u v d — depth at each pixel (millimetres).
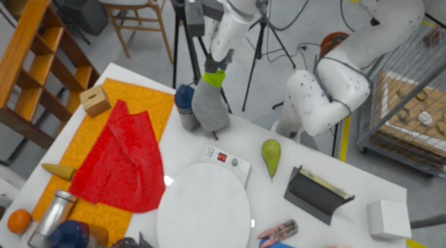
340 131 1570
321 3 2117
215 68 542
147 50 1835
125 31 1916
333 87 612
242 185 601
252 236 600
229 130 725
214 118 660
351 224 618
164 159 681
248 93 1686
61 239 447
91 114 711
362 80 578
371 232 598
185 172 612
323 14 2056
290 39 1919
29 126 1044
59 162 666
